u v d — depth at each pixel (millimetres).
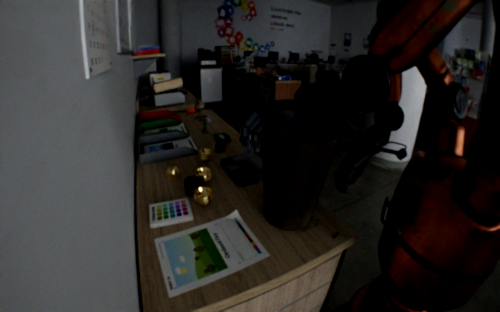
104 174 407
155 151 1203
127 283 404
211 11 9433
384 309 637
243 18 10147
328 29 12358
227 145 1297
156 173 1003
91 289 213
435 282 411
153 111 1978
